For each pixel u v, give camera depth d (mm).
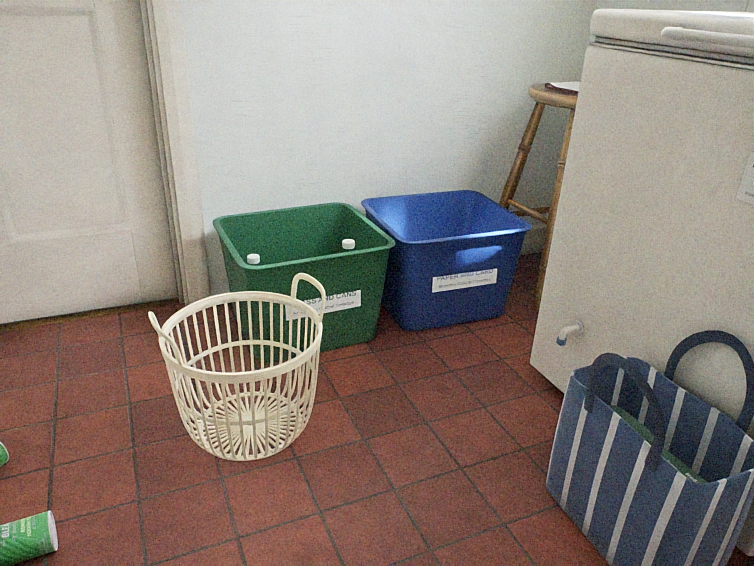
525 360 1581
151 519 1080
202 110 1547
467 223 1949
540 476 1209
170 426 1302
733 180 933
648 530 922
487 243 1616
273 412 1350
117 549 1021
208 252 1720
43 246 1590
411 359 1566
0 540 957
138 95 1526
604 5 1854
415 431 1316
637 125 1086
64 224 1595
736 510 905
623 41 1099
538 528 1093
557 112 2004
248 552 1025
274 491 1149
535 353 1478
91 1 1401
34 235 1574
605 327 1240
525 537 1074
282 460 1223
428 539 1063
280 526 1076
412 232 1901
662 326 1104
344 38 1614
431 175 1911
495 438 1305
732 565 1037
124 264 1697
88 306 1708
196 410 1353
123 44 1464
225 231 1644
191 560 1007
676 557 906
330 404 1389
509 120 1941
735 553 1059
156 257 1726
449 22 1715
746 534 1008
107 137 1547
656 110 1044
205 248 1693
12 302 1619
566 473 1100
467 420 1355
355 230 1709
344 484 1171
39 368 1472
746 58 895
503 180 2035
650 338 1134
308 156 1717
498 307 1755
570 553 1047
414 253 1549
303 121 1667
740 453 949
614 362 914
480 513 1119
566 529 1093
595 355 1281
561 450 1104
